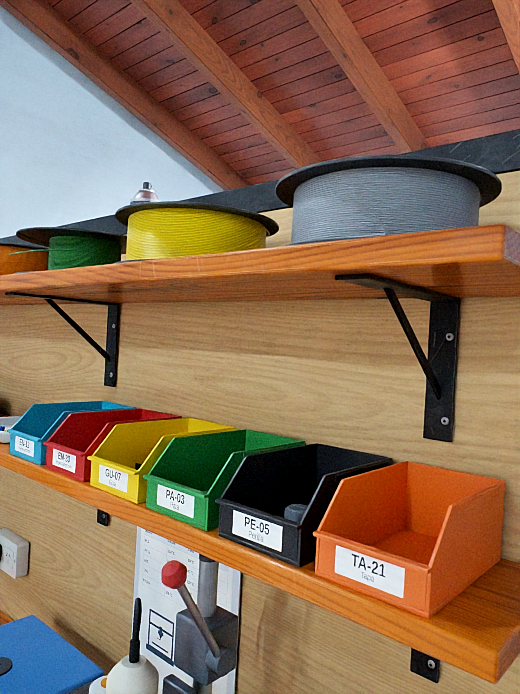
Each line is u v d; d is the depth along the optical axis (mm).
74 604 1014
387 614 396
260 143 3629
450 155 557
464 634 365
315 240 415
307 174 437
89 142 3357
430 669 548
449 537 405
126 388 925
